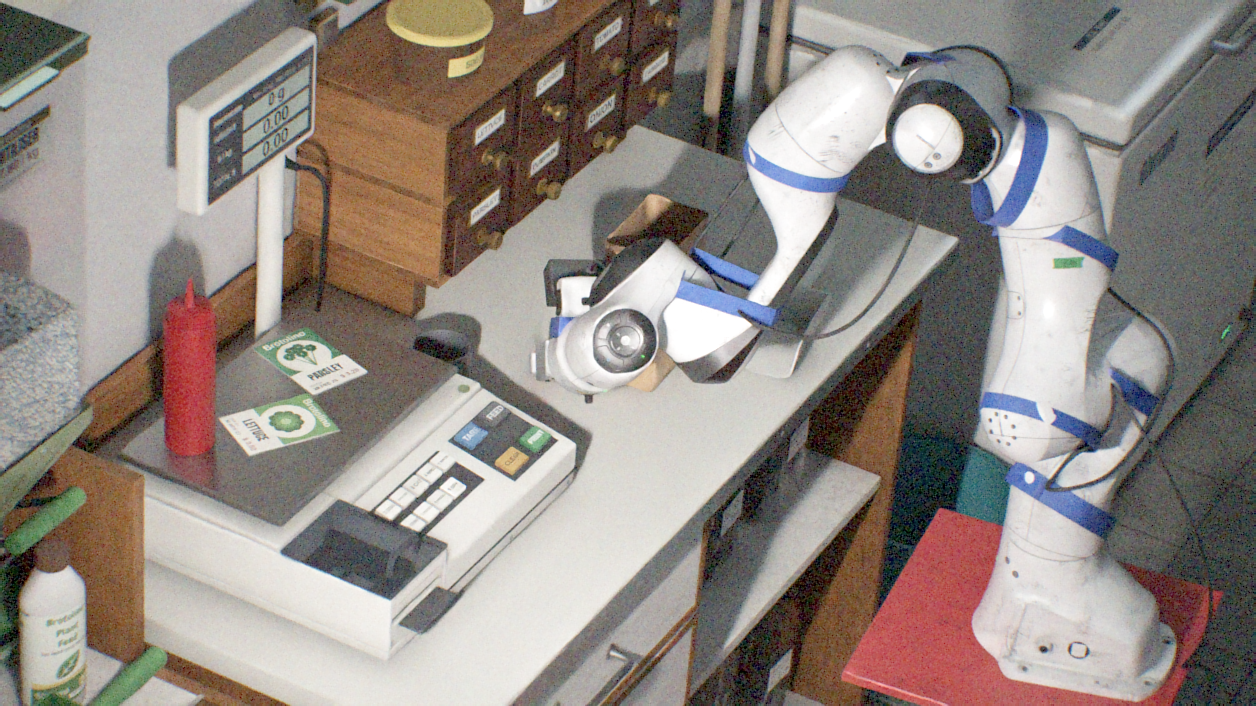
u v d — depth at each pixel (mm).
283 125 3850
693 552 4050
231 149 3767
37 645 3588
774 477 4547
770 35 4982
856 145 3706
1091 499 3785
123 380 3969
